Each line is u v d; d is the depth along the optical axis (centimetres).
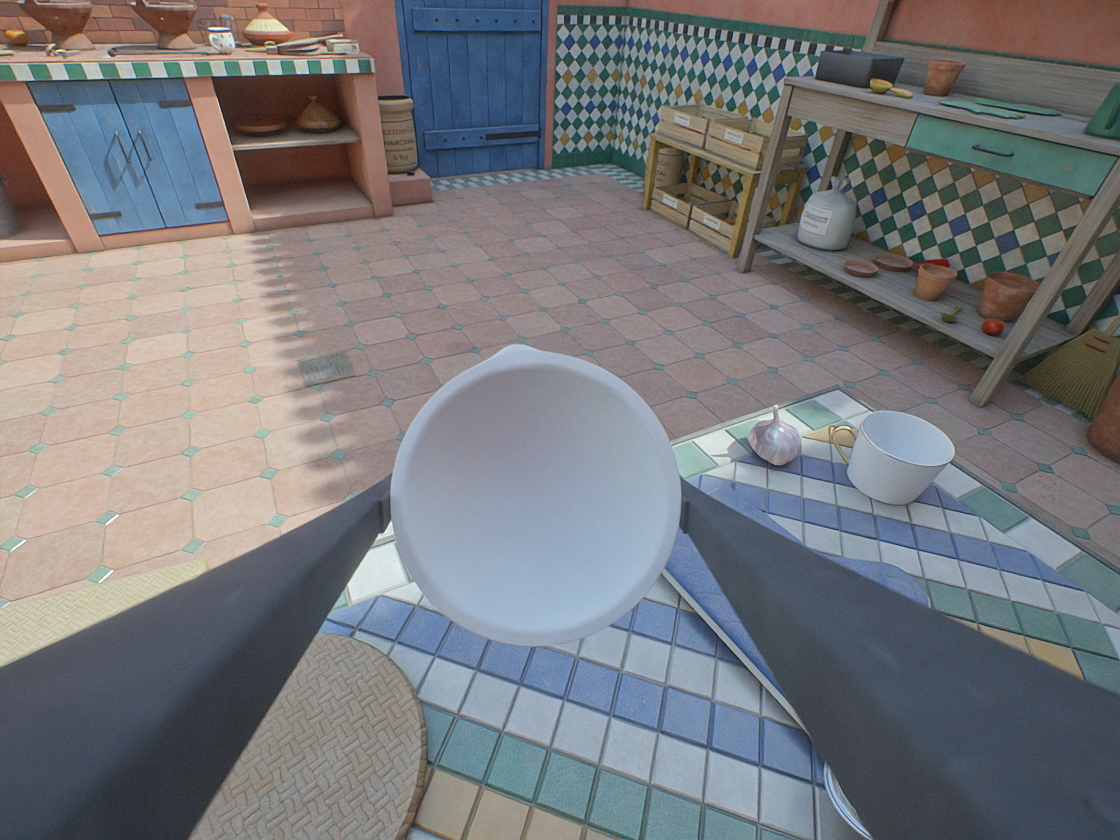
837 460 64.2
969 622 48.4
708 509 13.5
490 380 15.5
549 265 286.9
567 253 300.0
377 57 335.6
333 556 11.0
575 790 37.2
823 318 253.3
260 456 168.9
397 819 34.4
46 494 153.9
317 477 163.0
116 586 82.8
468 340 226.5
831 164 275.9
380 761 36.9
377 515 14.0
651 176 346.7
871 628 8.0
